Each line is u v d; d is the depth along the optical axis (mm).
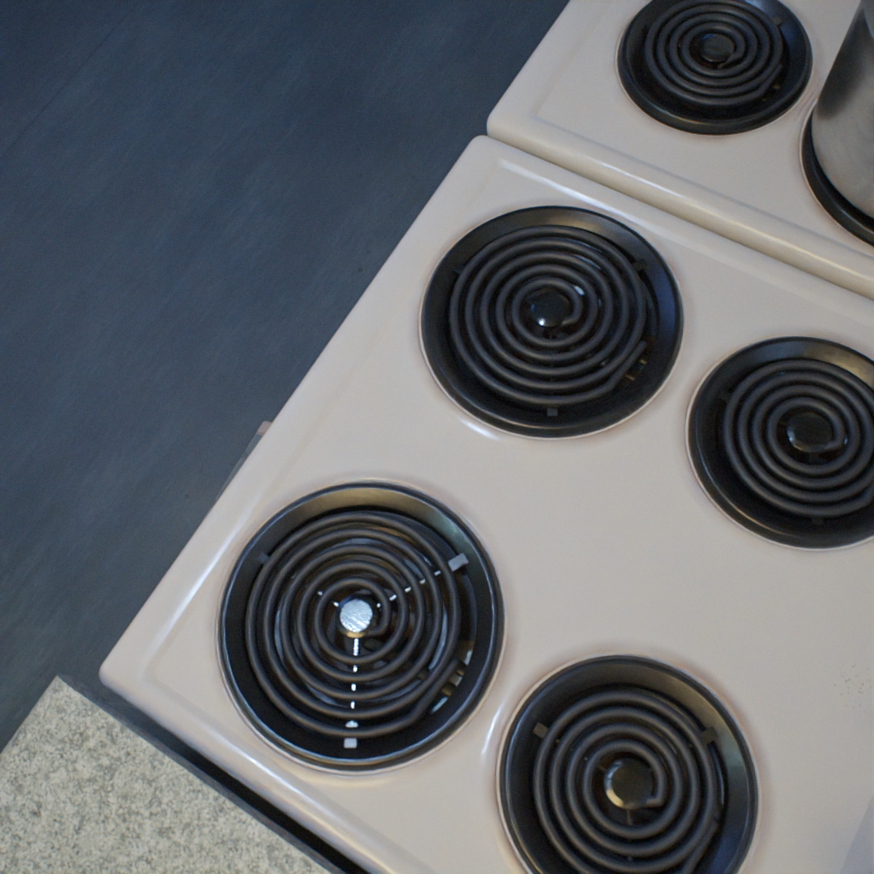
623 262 752
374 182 1891
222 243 1874
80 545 1666
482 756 641
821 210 769
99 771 631
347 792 642
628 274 750
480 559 681
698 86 810
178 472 1699
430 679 646
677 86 818
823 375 730
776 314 741
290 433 742
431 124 1930
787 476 675
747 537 677
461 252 782
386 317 773
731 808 609
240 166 1940
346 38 2040
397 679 650
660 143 812
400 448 731
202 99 2017
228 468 1692
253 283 1832
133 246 1893
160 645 690
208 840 608
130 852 610
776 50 816
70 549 1665
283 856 600
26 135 2030
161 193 1935
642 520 691
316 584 680
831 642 646
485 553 686
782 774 618
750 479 676
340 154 1926
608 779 614
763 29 825
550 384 719
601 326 734
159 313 1828
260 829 607
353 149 1927
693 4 845
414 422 738
